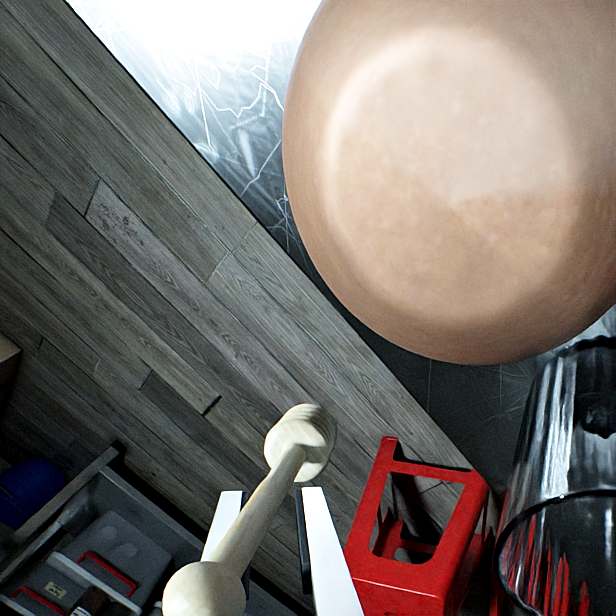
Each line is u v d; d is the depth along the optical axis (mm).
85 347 1349
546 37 64
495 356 110
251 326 1159
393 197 84
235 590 68
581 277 88
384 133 76
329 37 72
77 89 844
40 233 1101
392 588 1007
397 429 1283
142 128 873
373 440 1332
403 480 1414
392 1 66
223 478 1630
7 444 1866
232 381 1304
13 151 962
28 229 1100
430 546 1451
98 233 1065
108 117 871
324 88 76
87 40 779
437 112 72
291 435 139
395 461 1246
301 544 105
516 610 1744
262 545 1873
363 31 69
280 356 1204
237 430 1441
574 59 65
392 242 90
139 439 1599
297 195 93
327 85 75
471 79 68
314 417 150
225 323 1170
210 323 1181
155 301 1171
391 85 71
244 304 1118
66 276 1178
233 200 942
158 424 1516
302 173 88
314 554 101
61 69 825
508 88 68
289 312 1106
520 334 101
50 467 1860
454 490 1391
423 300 97
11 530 1906
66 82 838
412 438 1292
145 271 1113
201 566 67
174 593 64
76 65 813
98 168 951
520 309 94
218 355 1250
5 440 1848
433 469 1224
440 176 79
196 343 1238
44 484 1822
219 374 1297
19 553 1903
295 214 99
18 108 892
